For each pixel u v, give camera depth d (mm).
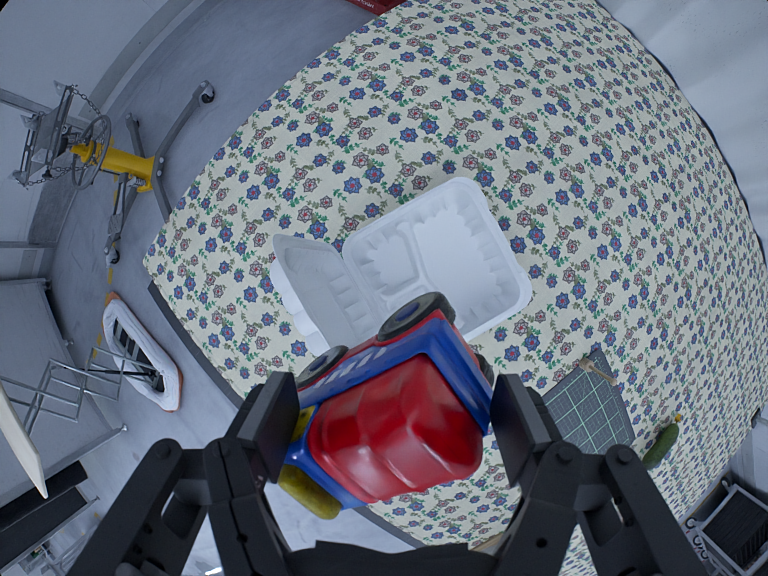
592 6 379
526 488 70
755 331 413
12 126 528
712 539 850
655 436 464
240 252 485
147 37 910
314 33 1107
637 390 460
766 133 227
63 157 980
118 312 1218
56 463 725
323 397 110
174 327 510
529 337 467
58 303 1370
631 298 447
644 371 456
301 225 474
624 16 349
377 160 458
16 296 963
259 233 480
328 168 464
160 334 1288
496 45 421
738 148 323
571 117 426
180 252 493
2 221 738
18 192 771
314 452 90
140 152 1120
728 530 783
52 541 2283
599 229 442
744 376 427
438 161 452
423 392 82
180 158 1203
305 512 1324
